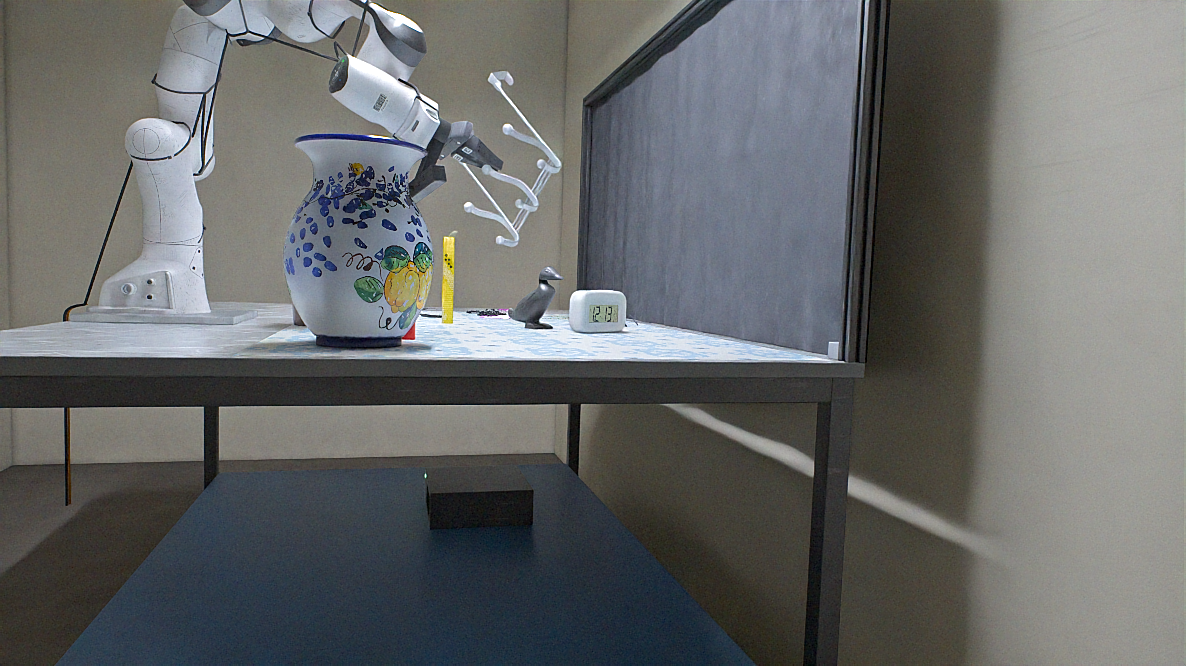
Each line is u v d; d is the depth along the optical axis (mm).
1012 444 1102
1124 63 943
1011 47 1115
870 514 1422
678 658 1416
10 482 3217
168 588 1647
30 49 3377
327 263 1059
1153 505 898
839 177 1268
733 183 1671
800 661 1652
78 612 2037
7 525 2691
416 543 1977
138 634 1437
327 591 1660
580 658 1403
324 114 3695
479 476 2274
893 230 1370
